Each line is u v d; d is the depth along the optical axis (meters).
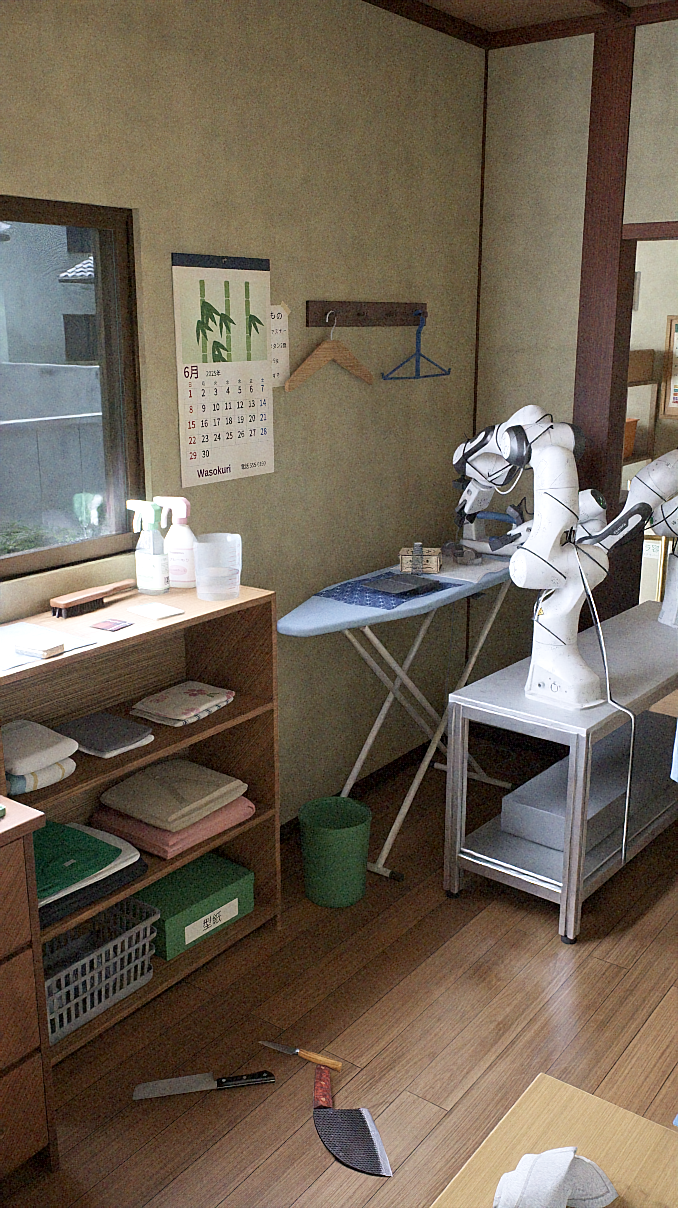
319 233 2.914
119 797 2.488
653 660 3.043
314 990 2.510
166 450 2.579
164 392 2.544
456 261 3.495
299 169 2.807
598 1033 2.360
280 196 2.764
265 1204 1.904
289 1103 2.149
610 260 3.338
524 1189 0.984
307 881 2.883
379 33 2.988
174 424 2.587
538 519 2.677
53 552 2.391
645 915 2.827
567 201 3.388
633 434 5.539
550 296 3.488
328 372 3.041
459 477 3.730
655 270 5.451
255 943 2.699
